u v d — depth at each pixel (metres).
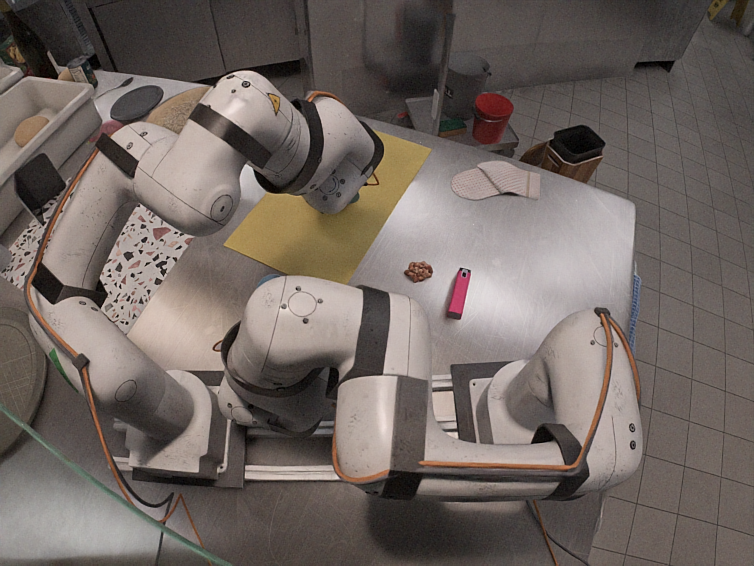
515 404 0.506
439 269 0.773
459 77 1.946
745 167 2.396
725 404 1.553
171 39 2.130
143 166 0.355
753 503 1.329
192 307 0.722
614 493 1.389
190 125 0.346
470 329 0.714
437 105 1.819
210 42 2.226
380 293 0.365
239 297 0.735
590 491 0.322
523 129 2.403
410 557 0.532
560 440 0.323
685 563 1.232
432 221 0.830
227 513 0.553
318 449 0.608
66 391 0.629
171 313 0.715
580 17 2.261
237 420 0.503
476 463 0.290
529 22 2.203
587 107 2.573
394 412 0.311
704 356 1.674
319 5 1.755
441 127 2.079
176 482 0.547
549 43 2.381
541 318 0.727
